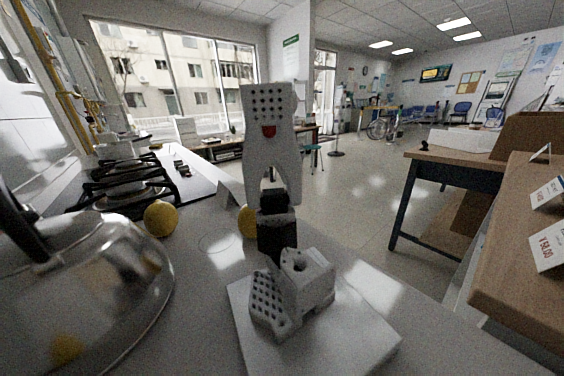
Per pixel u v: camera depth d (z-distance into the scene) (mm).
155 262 229
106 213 235
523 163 574
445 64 6977
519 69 5734
